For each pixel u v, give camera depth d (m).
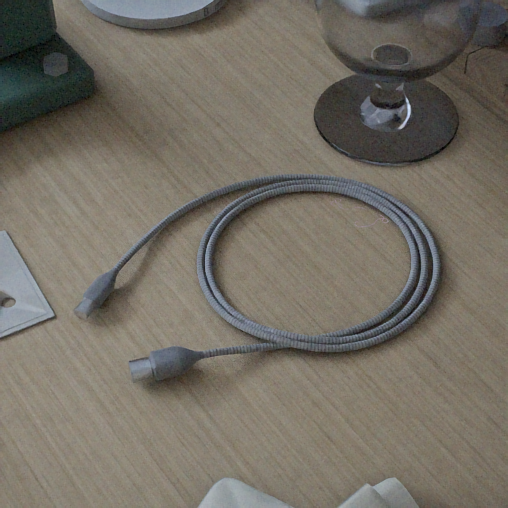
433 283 0.589
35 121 0.684
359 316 0.579
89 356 0.562
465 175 0.651
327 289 0.592
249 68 0.719
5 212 0.631
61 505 0.505
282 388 0.549
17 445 0.527
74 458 0.522
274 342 0.561
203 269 0.597
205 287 0.587
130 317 0.579
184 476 0.515
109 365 0.558
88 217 0.628
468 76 0.692
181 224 0.625
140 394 0.546
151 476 0.515
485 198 0.638
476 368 0.557
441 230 0.621
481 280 0.596
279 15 0.758
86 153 0.665
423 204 0.635
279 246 0.613
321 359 0.561
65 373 0.555
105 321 0.578
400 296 0.583
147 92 0.703
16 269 0.600
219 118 0.686
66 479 0.514
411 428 0.533
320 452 0.524
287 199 0.638
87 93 0.692
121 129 0.679
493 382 0.551
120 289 0.592
